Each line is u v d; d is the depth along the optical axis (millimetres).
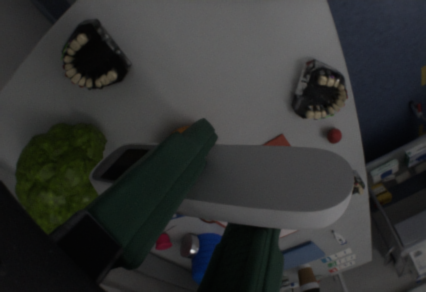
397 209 1527
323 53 264
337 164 86
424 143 1262
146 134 330
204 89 289
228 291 78
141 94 286
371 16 1021
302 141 361
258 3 223
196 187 98
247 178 94
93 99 284
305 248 624
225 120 324
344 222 571
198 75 276
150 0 213
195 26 236
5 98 264
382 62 1205
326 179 82
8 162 344
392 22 1037
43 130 308
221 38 247
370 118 1493
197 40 247
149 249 52
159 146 70
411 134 1631
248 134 343
